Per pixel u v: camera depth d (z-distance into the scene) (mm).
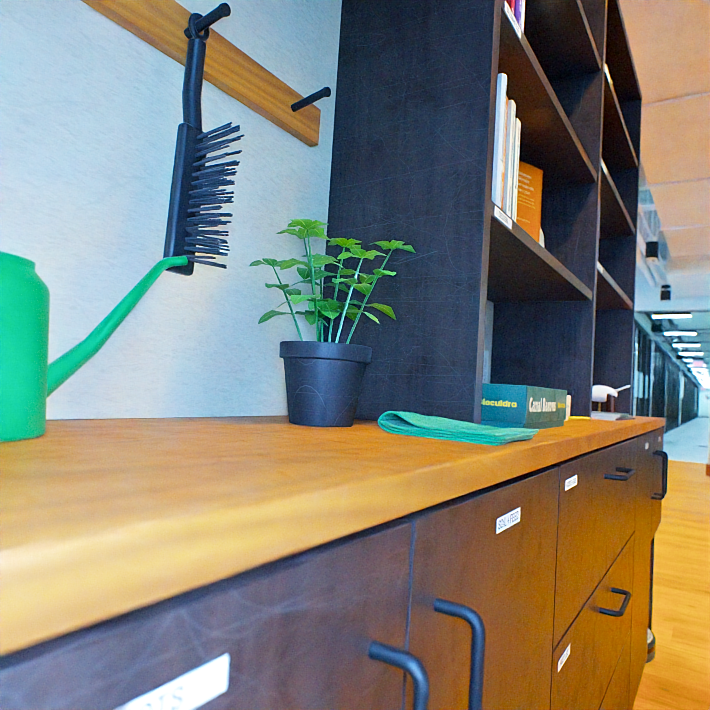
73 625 183
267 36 843
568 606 819
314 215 950
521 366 1647
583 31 1428
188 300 729
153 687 212
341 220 963
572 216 1604
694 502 5340
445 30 885
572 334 1578
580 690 908
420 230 881
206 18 671
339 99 986
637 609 1569
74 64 595
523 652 629
